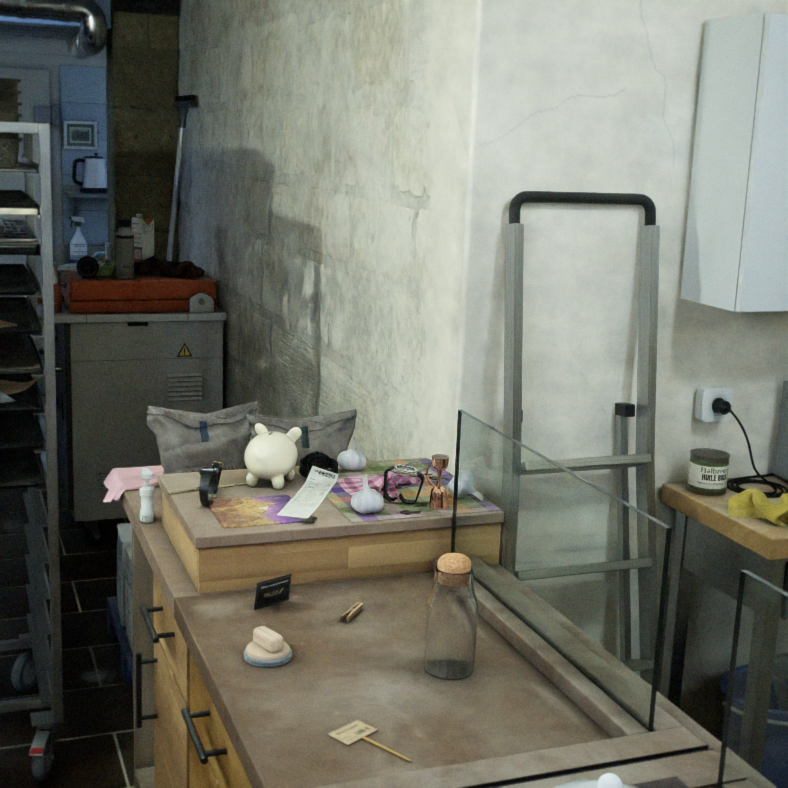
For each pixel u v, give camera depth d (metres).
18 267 3.374
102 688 3.640
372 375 3.218
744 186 2.563
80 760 3.223
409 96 2.897
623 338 2.794
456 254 2.642
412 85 2.875
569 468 2.661
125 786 3.105
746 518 2.648
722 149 2.630
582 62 2.601
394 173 3.004
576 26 2.577
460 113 2.595
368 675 1.802
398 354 3.015
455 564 1.771
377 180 3.109
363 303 3.278
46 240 2.828
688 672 3.084
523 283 2.665
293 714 1.671
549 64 2.574
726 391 2.869
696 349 2.873
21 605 4.241
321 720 1.658
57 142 7.249
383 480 2.367
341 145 3.395
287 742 1.594
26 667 3.572
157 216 5.792
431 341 2.804
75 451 4.702
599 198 2.649
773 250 2.594
